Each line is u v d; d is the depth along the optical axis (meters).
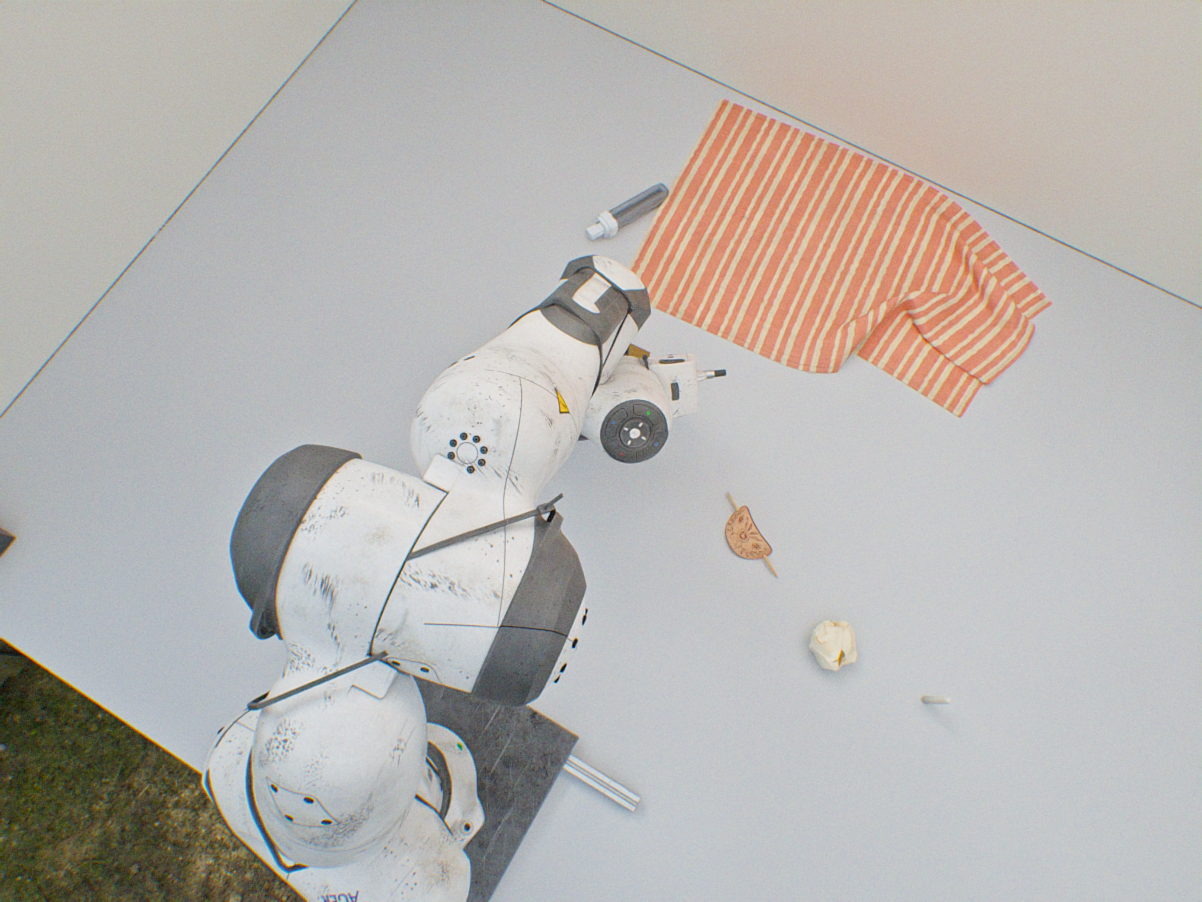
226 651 1.076
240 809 0.619
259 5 1.225
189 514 1.132
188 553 1.115
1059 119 1.093
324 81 1.357
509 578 0.460
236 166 1.305
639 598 1.101
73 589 1.099
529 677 0.455
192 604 1.094
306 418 1.176
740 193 1.295
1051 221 1.249
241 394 1.187
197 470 1.151
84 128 1.066
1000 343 1.217
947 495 1.148
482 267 1.253
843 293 1.243
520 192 1.294
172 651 1.076
